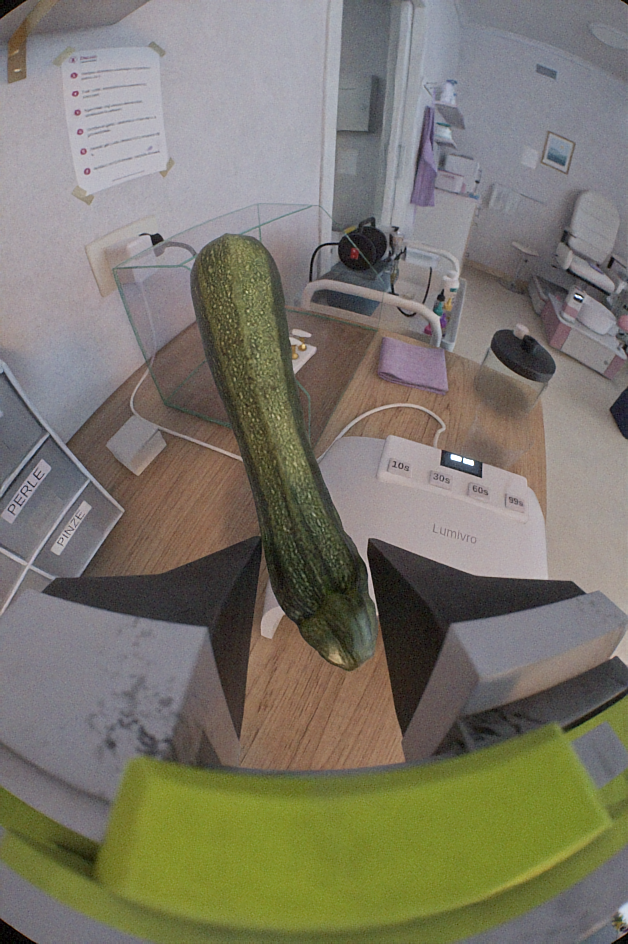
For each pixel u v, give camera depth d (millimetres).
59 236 200
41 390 271
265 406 100
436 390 397
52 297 235
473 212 1592
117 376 385
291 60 256
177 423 352
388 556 81
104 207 230
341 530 105
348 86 987
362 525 182
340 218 1986
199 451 330
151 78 135
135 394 382
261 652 222
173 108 200
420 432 355
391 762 172
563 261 1812
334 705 200
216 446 335
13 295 185
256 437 101
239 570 66
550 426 1443
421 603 54
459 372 426
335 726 190
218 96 234
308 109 400
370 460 212
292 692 205
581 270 1711
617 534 1076
